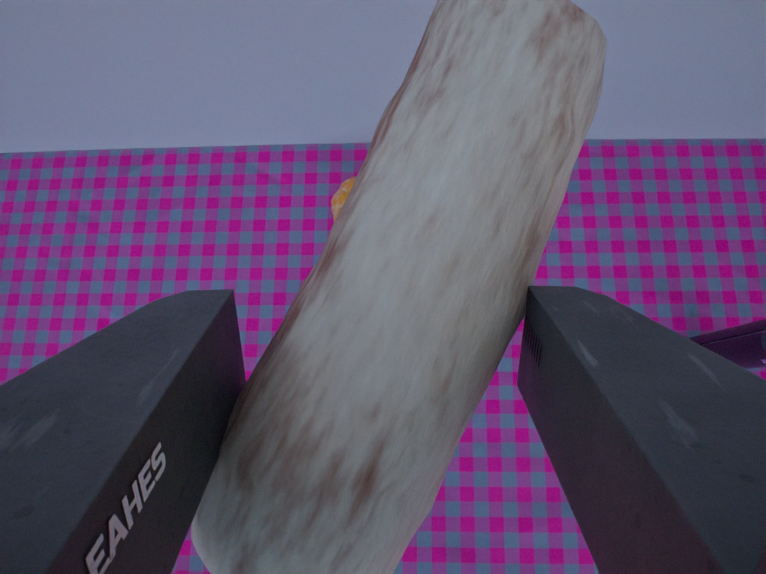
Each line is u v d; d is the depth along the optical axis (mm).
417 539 397
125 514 60
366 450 88
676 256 437
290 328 100
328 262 102
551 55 104
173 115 430
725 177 451
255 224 463
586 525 78
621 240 442
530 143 99
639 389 73
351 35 335
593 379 75
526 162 100
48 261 465
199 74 375
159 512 70
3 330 452
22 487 55
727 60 353
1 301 459
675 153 458
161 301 102
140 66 366
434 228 95
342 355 91
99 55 353
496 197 97
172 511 74
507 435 411
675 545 53
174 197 473
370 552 90
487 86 102
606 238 444
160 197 473
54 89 392
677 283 432
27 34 331
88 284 458
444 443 96
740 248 436
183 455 79
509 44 102
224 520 89
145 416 67
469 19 106
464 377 96
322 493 86
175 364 79
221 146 482
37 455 60
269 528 85
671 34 329
